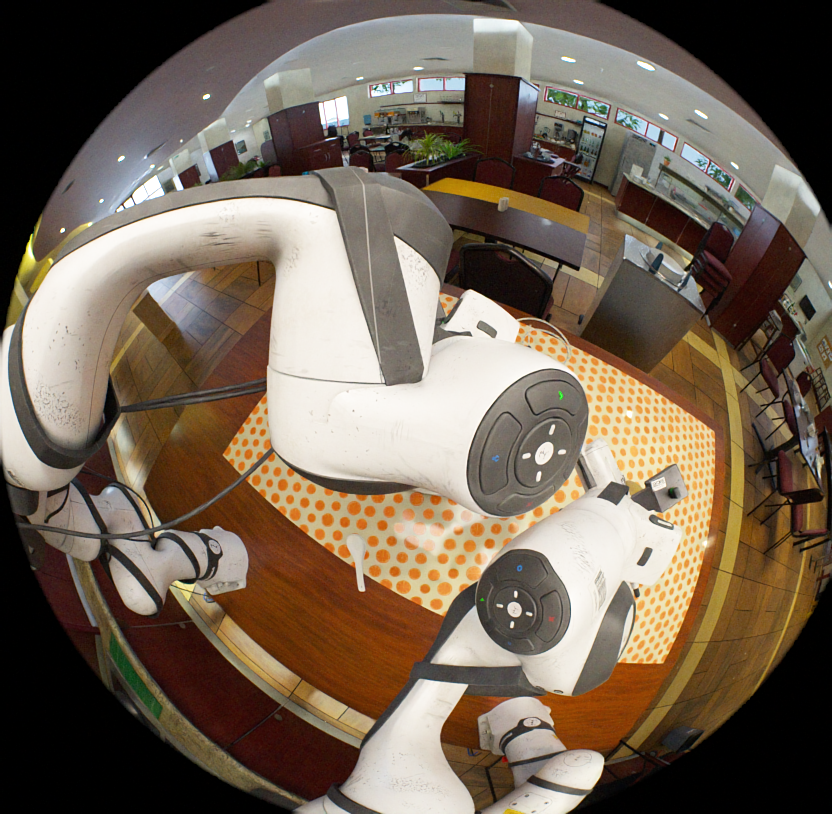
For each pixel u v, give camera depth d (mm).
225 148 3086
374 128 5374
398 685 363
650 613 392
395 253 101
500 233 1200
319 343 105
